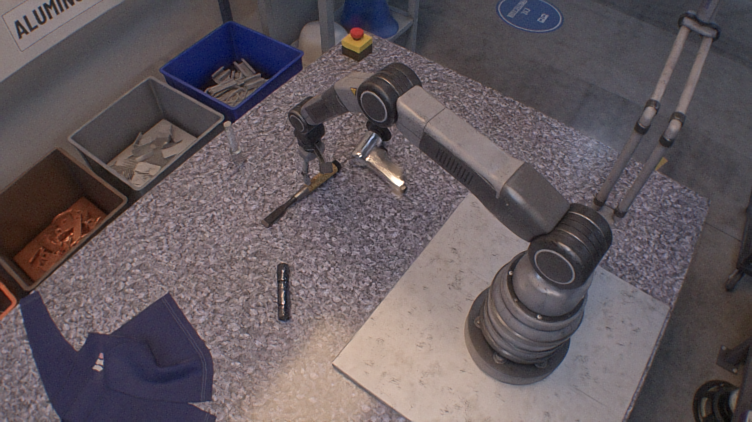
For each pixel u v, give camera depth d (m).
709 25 0.828
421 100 0.760
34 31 1.244
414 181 1.248
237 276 1.083
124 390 0.916
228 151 1.296
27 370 0.936
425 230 1.163
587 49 2.812
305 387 0.944
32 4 1.202
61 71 1.454
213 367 0.962
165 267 1.091
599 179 1.264
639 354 0.970
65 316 1.011
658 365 1.716
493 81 2.610
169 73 1.672
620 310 1.029
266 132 1.338
